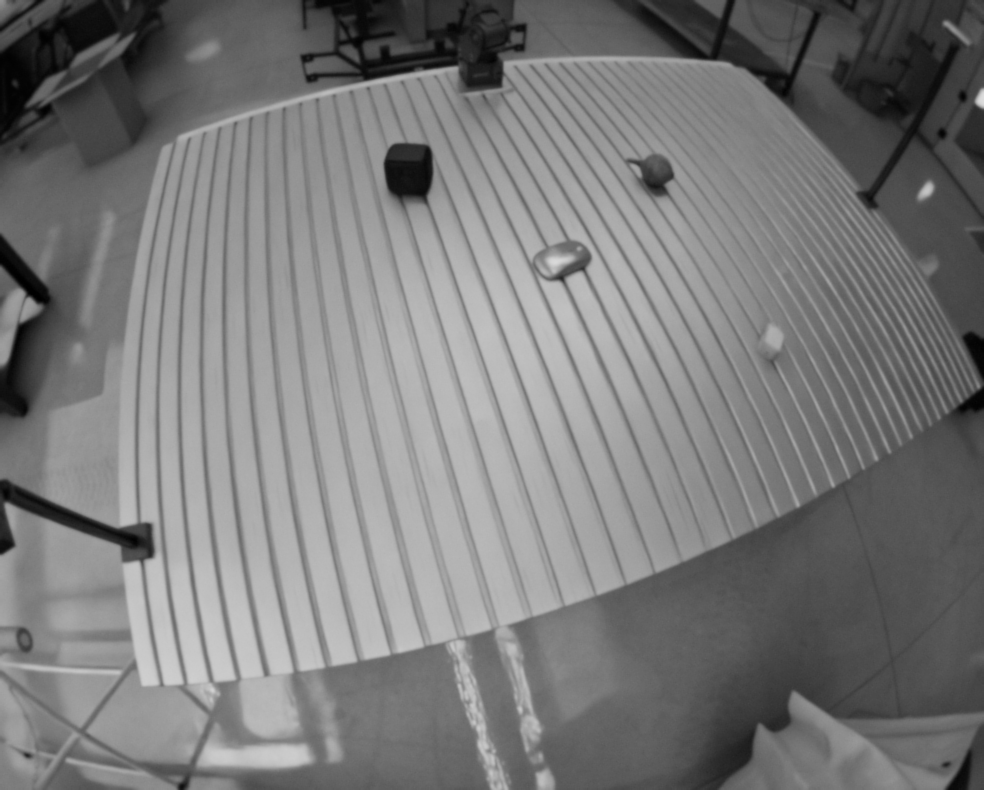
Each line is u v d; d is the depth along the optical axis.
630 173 0.992
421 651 1.333
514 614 0.616
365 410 0.746
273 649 0.587
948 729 0.470
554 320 0.827
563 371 0.775
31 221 2.249
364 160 1.005
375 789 1.130
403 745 1.200
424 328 0.810
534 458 0.713
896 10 2.009
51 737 1.047
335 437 0.726
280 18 3.276
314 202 0.948
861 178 2.399
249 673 0.570
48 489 1.507
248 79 2.744
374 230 0.908
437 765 1.173
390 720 1.235
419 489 0.705
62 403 1.677
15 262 1.626
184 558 0.638
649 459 0.711
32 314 1.900
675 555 0.647
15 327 1.699
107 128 2.276
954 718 0.480
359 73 2.460
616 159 1.013
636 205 0.956
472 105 1.104
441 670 1.308
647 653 1.317
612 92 1.152
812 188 1.017
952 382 0.771
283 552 0.649
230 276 0.866
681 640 1.329
